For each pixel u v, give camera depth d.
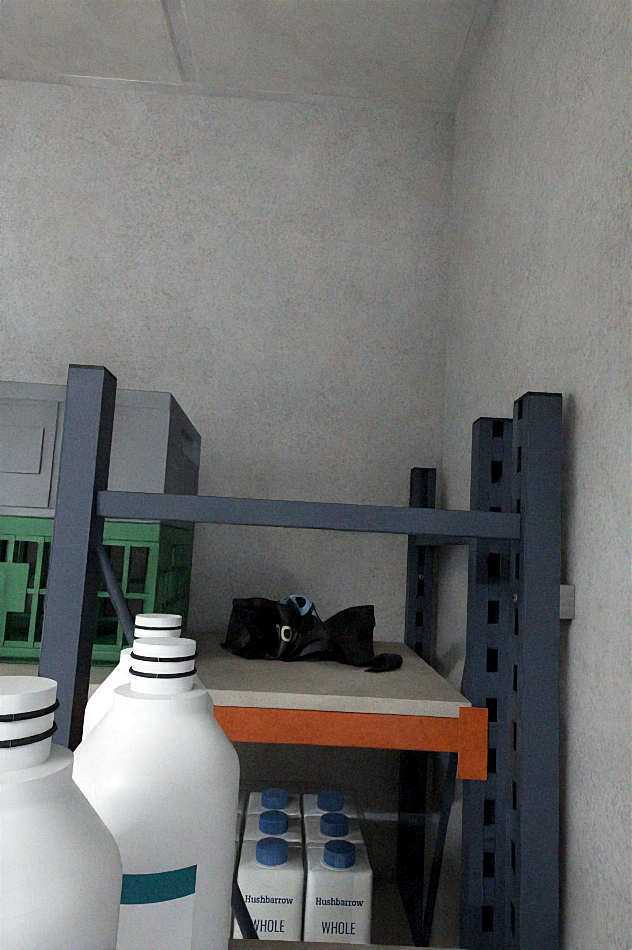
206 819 0.305
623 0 0.556
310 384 1.177
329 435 1.168
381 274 1.203
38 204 1.200
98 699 0.430
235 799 0.328
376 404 1.176
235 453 1.160
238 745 1.107
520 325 0.771
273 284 1.196
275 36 1.085
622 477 0.502
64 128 1.217
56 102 1.222
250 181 1.216
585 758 0.540
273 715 0.667
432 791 1.104
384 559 1.147
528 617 0.567
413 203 1.219
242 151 1.221
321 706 0.666
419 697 0.681
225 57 1.137
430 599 1.094
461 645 0.961
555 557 0.573
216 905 0.310
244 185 1.214
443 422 1.176
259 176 1.217
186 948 0.295
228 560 1.140
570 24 0.674
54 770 0.213
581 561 0.566
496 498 0.692
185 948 0.295
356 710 0.666
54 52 1.152
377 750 1.112
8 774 0.206
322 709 0.666
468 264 1.056
